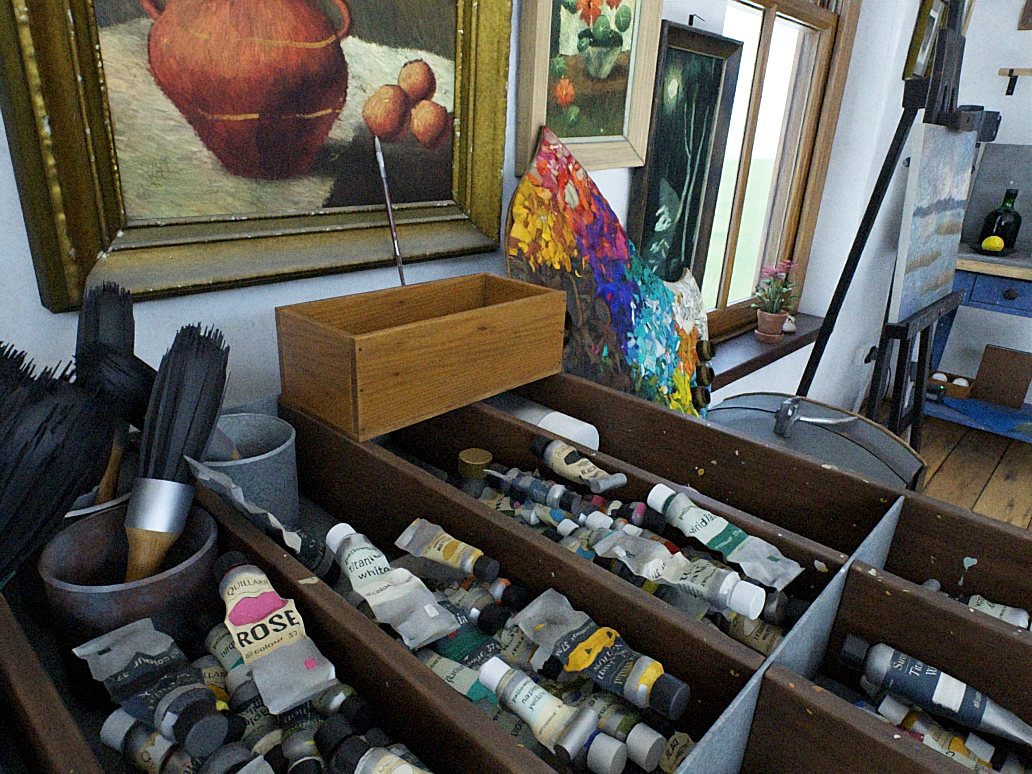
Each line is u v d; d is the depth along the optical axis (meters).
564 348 0.916
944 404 2.580
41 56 0.524
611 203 1.227
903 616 0.437
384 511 0.577
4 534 0.288
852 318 2.555
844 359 2.632
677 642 0.393
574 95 1.050
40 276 0.598
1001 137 2.599
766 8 1.773
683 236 1.418
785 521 0.625
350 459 0.595
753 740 0.373
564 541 0.489
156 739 0.330
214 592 0.447
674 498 0.495
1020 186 2.466
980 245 2.408
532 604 0.425
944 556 0.539
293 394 0.642
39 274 0.598
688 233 1.430
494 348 0.682
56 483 0.281
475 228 0.943
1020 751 0.409
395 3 0.765
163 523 0.442
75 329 0.649
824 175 2.286
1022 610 0.481
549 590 0.436
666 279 1.420
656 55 1.134
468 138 0.890
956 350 2.867
